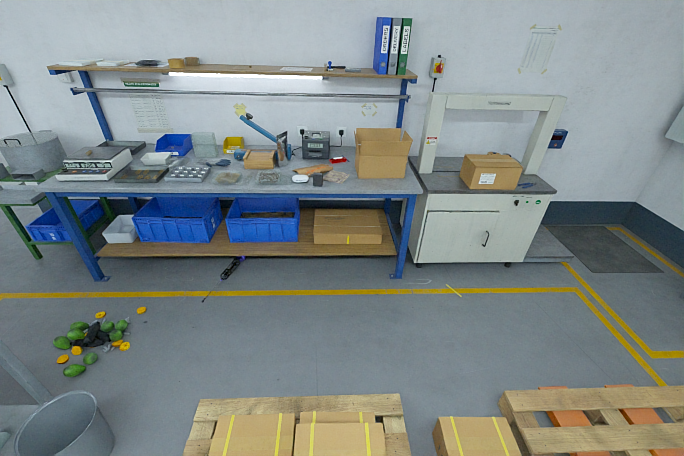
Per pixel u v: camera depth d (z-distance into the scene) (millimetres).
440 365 1875
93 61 2099
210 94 2222
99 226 2660
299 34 2201
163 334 1997
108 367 1804
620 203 3122
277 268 2545
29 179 2146
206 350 1912
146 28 2143
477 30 2234
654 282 2538
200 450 1366
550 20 2219
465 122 2600
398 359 1900
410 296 2332
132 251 2358
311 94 2244
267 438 1262
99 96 2369
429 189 2143
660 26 2269
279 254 2395
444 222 2284
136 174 2086
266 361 1864
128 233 2386
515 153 2774
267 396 1694
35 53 2196
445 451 1378
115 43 2183
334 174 2159
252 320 2109
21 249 2647
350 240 2499
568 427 1487
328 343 1978
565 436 1455
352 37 2225
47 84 2308
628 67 2416
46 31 2128
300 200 2946
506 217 2305
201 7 2091
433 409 1663
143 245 2422
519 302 2315
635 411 1612
